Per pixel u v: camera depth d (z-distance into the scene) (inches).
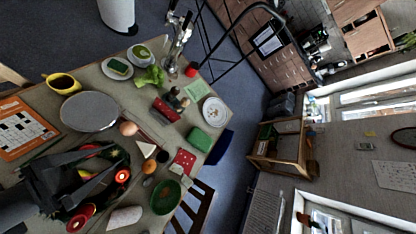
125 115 24.11
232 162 72.27
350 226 45.56
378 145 50.28
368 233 41.80
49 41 41.80
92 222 18.21
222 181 65.13
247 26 92.16
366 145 52.26
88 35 48.61
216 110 37.66
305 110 92.88
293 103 98.79
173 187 25.02
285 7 88.90
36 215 15.79
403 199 37.61
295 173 64.34
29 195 6.55
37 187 6.29
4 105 16.51
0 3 37.86
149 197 22.88
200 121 33.60
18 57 37.03
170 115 25.37
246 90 100.06
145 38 62.04
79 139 19.73
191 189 28.86
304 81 96.31
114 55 25.96
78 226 14.15
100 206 17.37
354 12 67.14
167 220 23.50
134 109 25.35
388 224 39.82
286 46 87.27
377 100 69.73
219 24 103.49
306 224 49.53
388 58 75.78
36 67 38.54
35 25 40.92
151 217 22.28
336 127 67.05
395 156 45.00
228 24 98.52
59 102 19.63
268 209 56.80
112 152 19.65
